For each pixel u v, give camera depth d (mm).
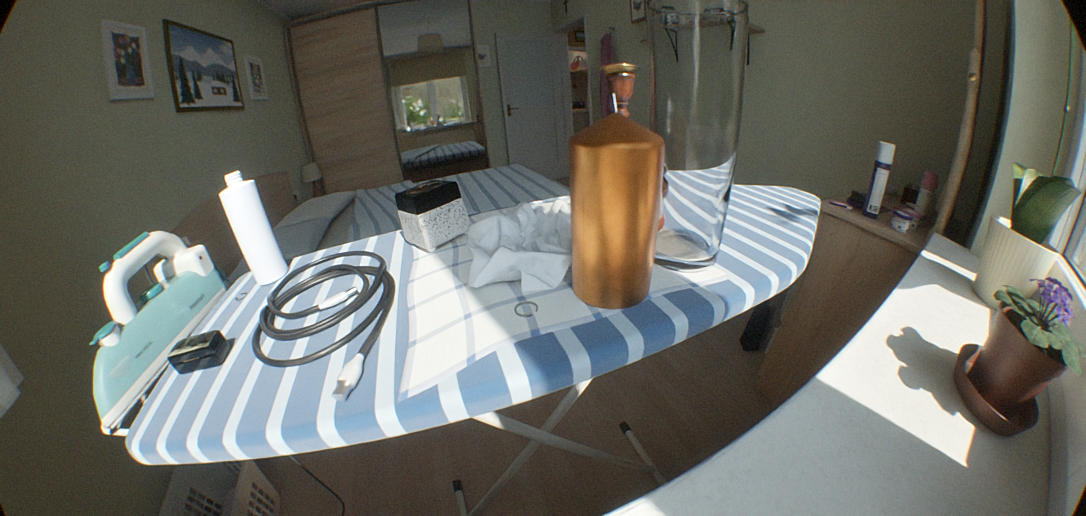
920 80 541
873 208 546
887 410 138
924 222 524
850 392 164
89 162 360
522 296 276
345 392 176
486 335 233
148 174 669
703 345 1322
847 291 649
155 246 234
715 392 1086
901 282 261
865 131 865
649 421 1027
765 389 1007
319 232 1424
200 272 301
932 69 474
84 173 344
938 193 618
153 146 683
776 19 1038
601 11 2341
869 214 560
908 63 559
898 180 782
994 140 278
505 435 1036
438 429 1064
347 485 831
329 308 281
